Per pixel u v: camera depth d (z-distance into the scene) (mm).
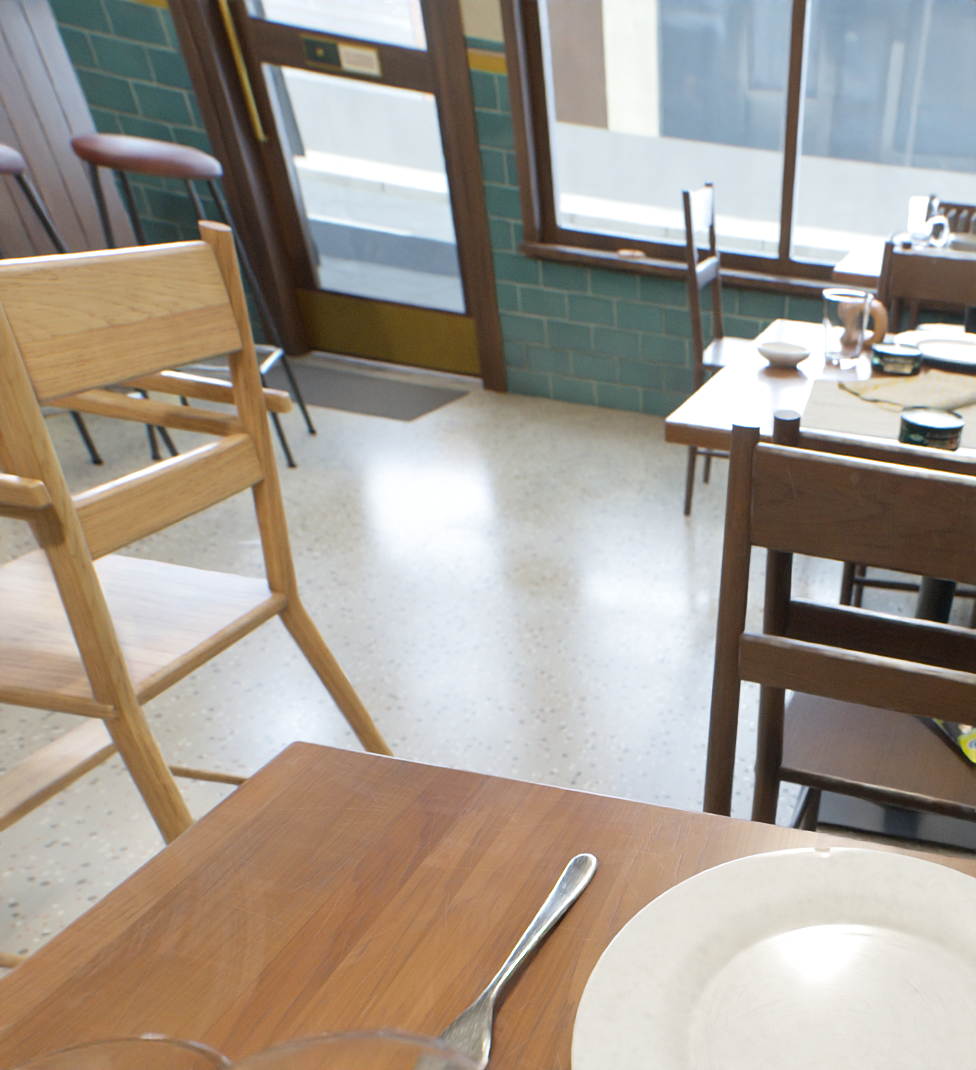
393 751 1865
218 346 939
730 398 1310
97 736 1330
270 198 3880
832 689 894
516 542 2771
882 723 1211
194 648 1011
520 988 422
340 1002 408
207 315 921
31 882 1499
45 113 3075
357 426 3487
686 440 1202
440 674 2121
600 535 2875
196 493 958
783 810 1820
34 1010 394
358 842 493
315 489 2948
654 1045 382
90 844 1578
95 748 1308
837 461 786
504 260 3748
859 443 836
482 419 3719
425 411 3708
